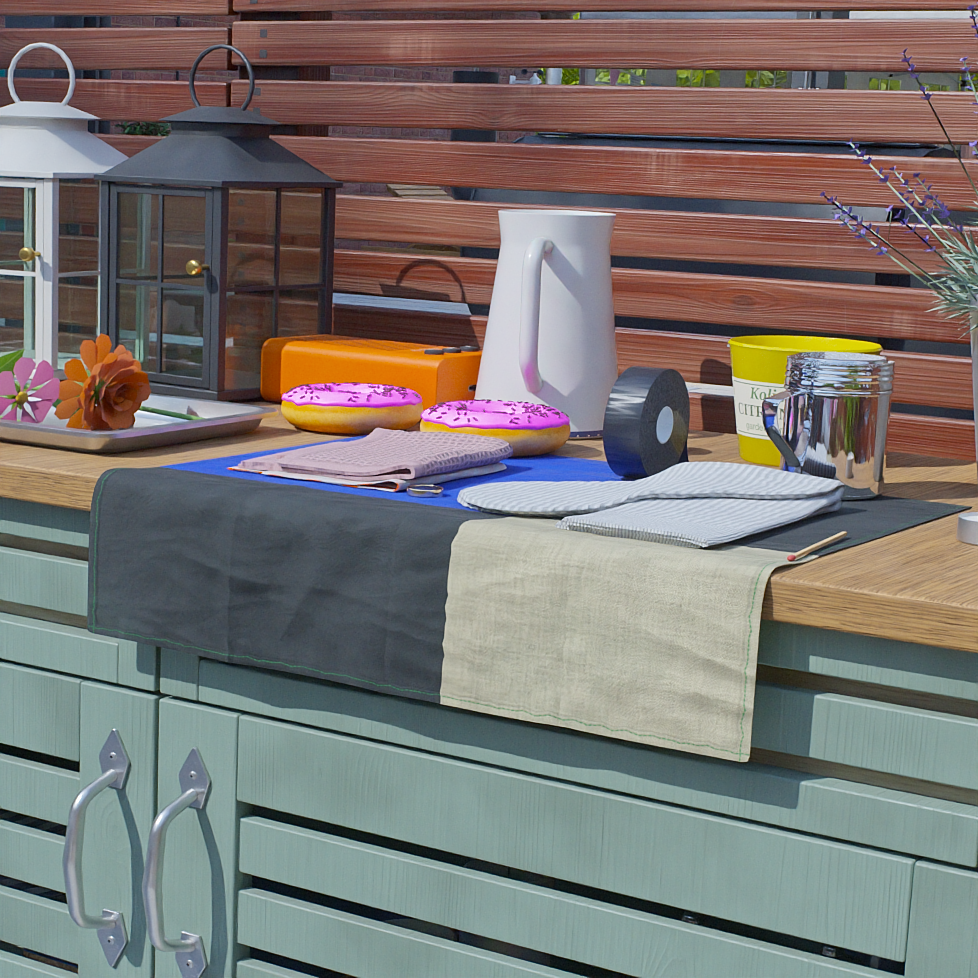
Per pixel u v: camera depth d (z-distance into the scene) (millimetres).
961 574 1151
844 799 1149
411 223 1908
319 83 1940
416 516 1254
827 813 1156
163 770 1414
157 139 2052
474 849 1287
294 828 1373
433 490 1330
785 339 1585
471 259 1881
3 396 1526
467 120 1861
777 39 1695
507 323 1619
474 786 1280
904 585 1116
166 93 2038
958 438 1664
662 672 1164
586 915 1255
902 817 1132
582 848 1245
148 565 1355
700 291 1764
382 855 1331
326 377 1735
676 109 1751
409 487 1342
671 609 1156
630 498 1278
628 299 1802
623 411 1394
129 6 2046
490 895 1290
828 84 6571
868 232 1677
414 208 1904
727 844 1192
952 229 1526
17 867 1509
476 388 1659
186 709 1395
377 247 14183
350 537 1266
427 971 1325
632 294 1799
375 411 1589
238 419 1554
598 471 1464
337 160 1942
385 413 1593
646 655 1167
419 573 1241
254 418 1570
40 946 1508
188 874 1416
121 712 1427
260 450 1514
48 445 1487
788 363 1378
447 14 15419
